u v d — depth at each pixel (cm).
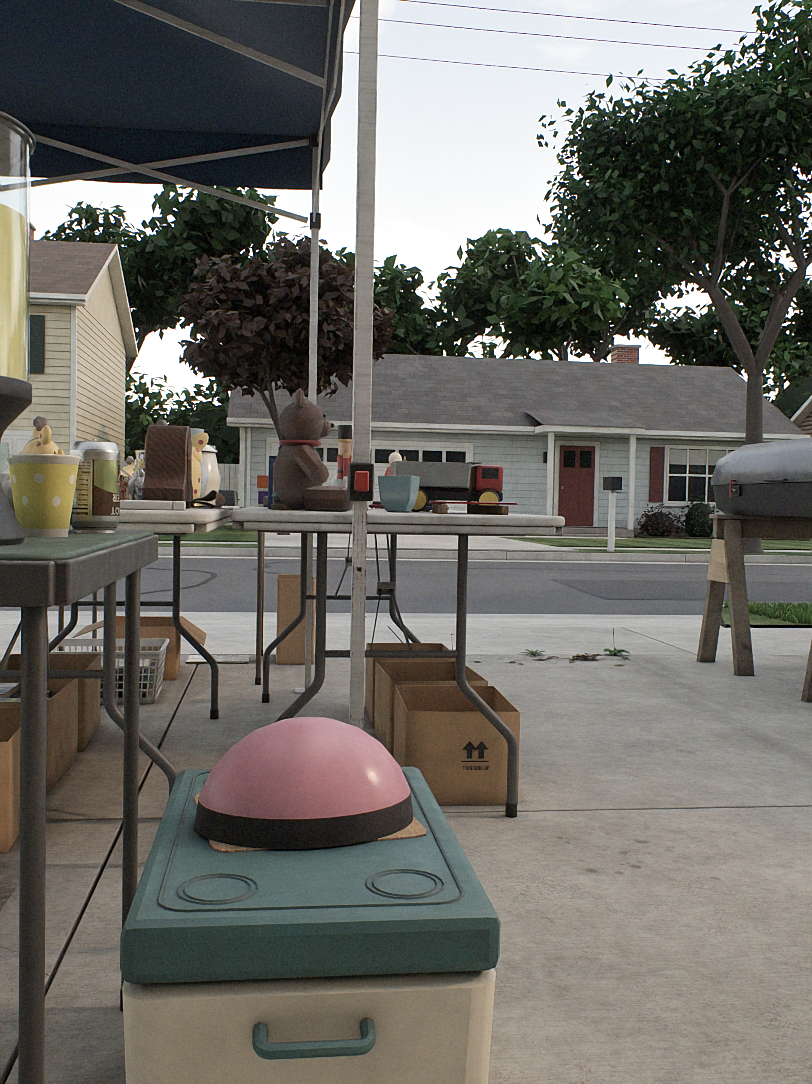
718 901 201.5
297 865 111.3
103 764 295.5
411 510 267.9
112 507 138.2
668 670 487.4
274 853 114.9
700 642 515.2
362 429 173.5
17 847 224.4
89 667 320.0
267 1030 96.5
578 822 250.1
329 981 98.0
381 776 122.4
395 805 122.7
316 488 236.6
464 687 250.3
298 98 379.5
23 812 89.2
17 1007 154.3
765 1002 160.6
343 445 373.1
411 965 98.2
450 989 98.7
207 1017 96.0
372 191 172.1
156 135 402.9
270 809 116.3
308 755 119.6
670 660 519.6
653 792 277.8
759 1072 140.5
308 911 98.9
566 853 227.6
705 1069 141.0
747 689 440.1
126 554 121.1
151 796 264.8
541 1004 158.5
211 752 312.0
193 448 292.4
